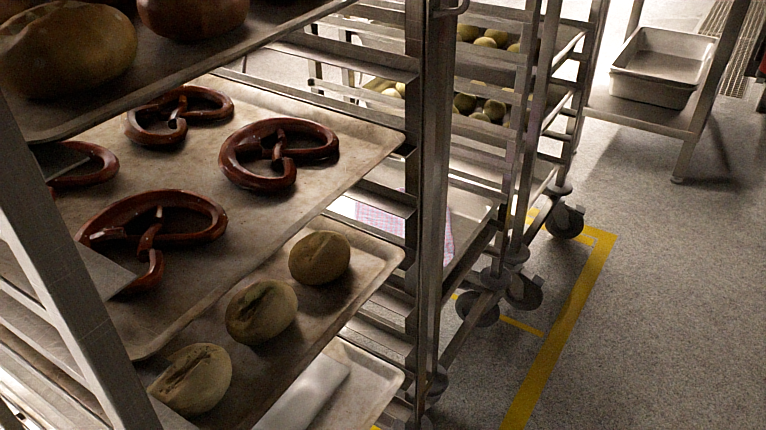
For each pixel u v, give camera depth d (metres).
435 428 1.322
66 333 0.352
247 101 0.785
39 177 0.296
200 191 0.617
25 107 0.368
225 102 0.755
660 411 1.345
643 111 2.080
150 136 0.682
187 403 0.583
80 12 0.368
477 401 1.377
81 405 0.625
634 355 1.476
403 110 1.277
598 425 1.319
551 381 1.418
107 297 0.363
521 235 1.465
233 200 0.603
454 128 1.449
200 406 0.591
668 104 2.082
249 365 0.662
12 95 0.383
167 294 0.494
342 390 0.962
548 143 2.335
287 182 0.609
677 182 2.076
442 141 0.822
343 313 0.720
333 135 0.678
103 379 0.377
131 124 0.696
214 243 0.547
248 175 0.606
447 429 1.319
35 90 0.358
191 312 0.457
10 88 0.359
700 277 1.699
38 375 0.645
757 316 1.573
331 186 0.620
